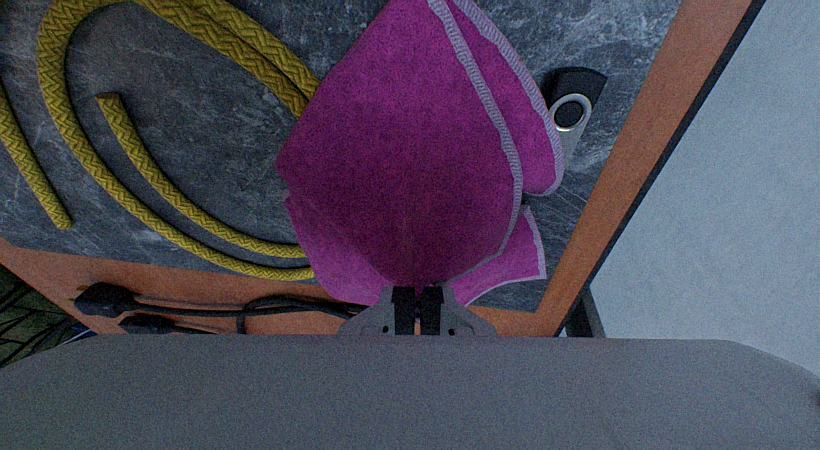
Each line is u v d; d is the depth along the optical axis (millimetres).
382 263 158
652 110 136
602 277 258
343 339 85
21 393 66
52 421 60
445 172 139
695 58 121
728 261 144
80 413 62
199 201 216
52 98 166
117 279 318
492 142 131
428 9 111
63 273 328
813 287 110
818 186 112
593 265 202
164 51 149
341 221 159
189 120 172
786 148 124
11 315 2573
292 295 287
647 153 148
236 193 205
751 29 146
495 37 122
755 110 140
